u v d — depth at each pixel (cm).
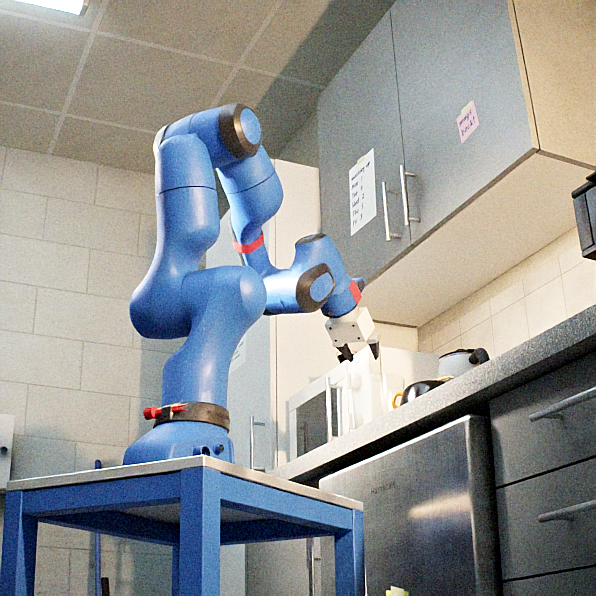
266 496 124.6
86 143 401.6
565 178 189.9
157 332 152.8
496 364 132.2
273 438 241.4
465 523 132.8
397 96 238.2
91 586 345.3
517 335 226.3
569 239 213.3
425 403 149.2
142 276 406.3
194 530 110.6
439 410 145.2
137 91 365.8
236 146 158.9
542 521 116.1
